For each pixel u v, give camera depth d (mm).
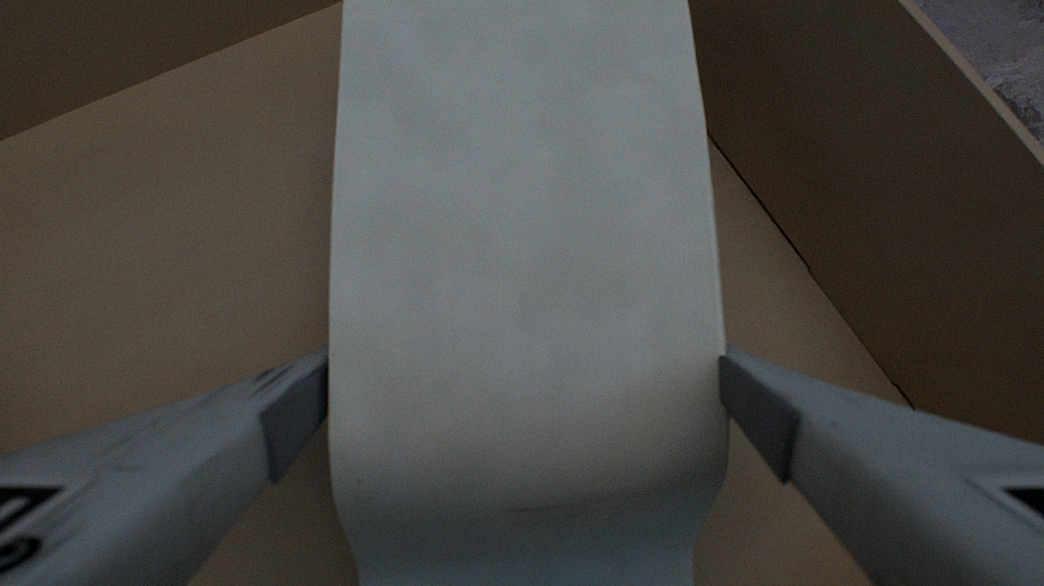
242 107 174
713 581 149
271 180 168
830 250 167
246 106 175
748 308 174
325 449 147
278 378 91
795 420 76
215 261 159
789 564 153
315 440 148
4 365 144
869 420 71
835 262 168
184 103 173
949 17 234
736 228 182
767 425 84
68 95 162
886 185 138
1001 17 238
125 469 59
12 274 151
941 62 112
